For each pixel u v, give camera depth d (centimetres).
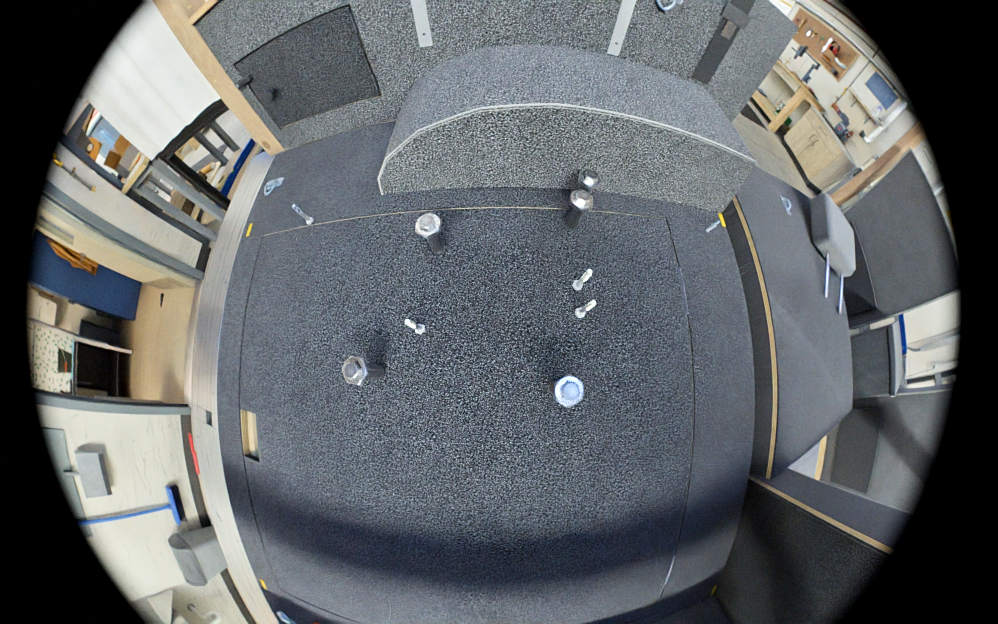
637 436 31.5
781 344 30.0
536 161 34.6
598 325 35.3
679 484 29.2
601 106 24.9
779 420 26.7
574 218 35.3
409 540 28.0
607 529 28.1
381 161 42.7
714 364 33.5
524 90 25.9
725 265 37.6
